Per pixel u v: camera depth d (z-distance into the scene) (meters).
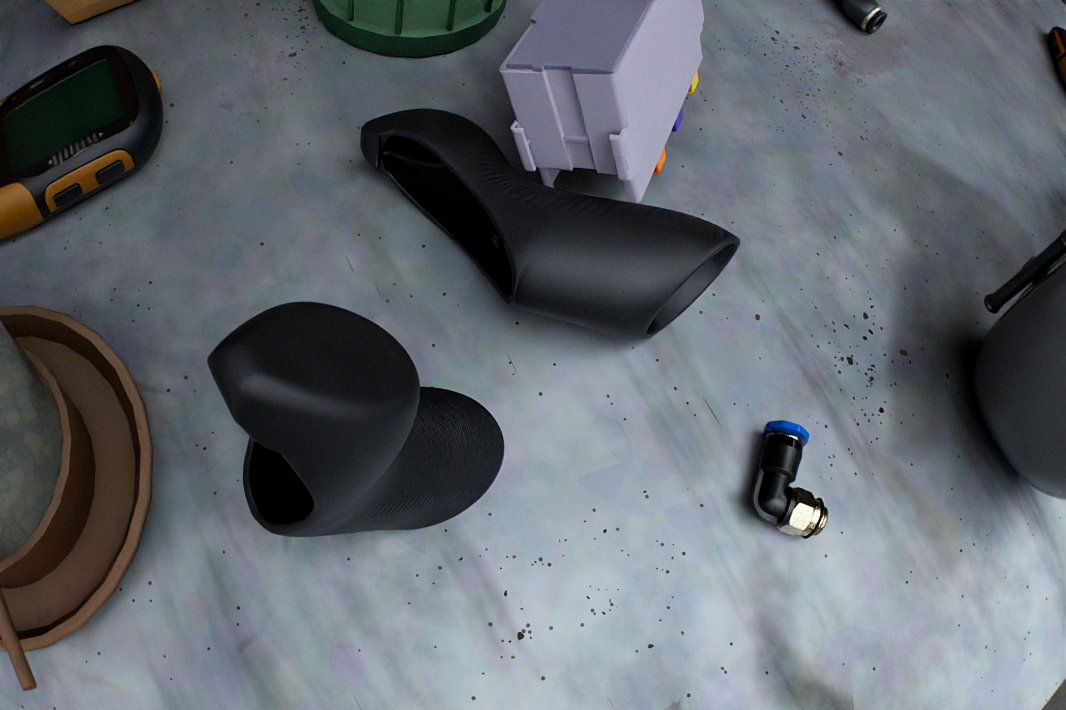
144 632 0.196
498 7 0.298
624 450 0.245
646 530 0.236
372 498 0.177
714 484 0.246
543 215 0.230
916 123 0.338
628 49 0.216
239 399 0.115
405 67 0.292
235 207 0.254
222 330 0.236
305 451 0.126
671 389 0.257
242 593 0.207
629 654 0.220
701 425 0.253
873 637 0.234
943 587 0.246
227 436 0.224
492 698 0.208
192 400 0.226
